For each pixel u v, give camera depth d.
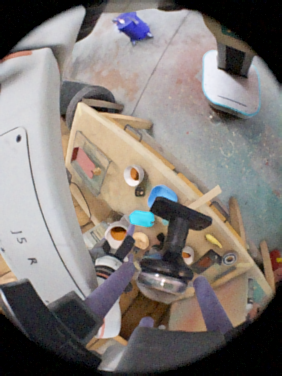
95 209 0.801
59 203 0.065
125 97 1.377
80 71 1.661
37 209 0.057
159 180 0.493
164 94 1.117
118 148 0.563
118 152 0.569
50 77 0.051
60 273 0.069
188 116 1.063
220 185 1.061
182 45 0.764
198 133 1.061
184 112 1.072
